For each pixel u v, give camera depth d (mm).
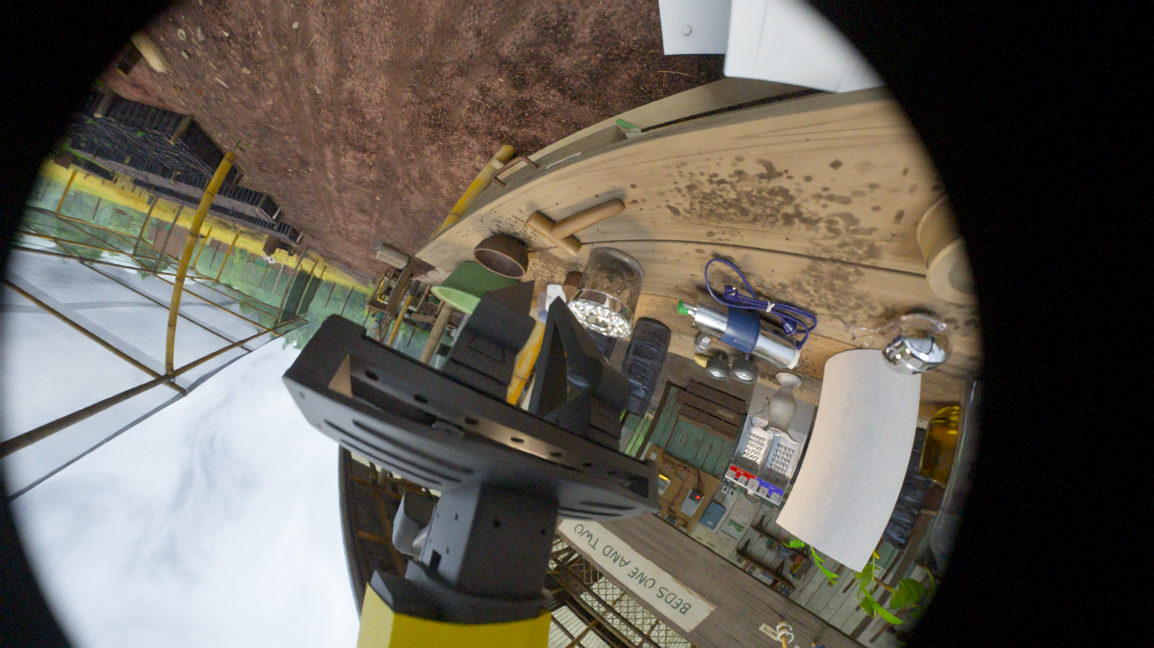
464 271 543
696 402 1918
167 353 625
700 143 51
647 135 78
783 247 59
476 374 68
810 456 73
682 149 66
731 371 246
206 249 6376
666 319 345
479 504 58
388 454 66
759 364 213
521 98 334
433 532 79
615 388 84
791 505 75
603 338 505
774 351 123
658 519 360
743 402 1404
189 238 497
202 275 3247
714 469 1755
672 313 312
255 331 3088
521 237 350
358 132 555
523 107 371
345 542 1413
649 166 102
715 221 104
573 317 122
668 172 95
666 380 2743
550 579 2961
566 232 248
